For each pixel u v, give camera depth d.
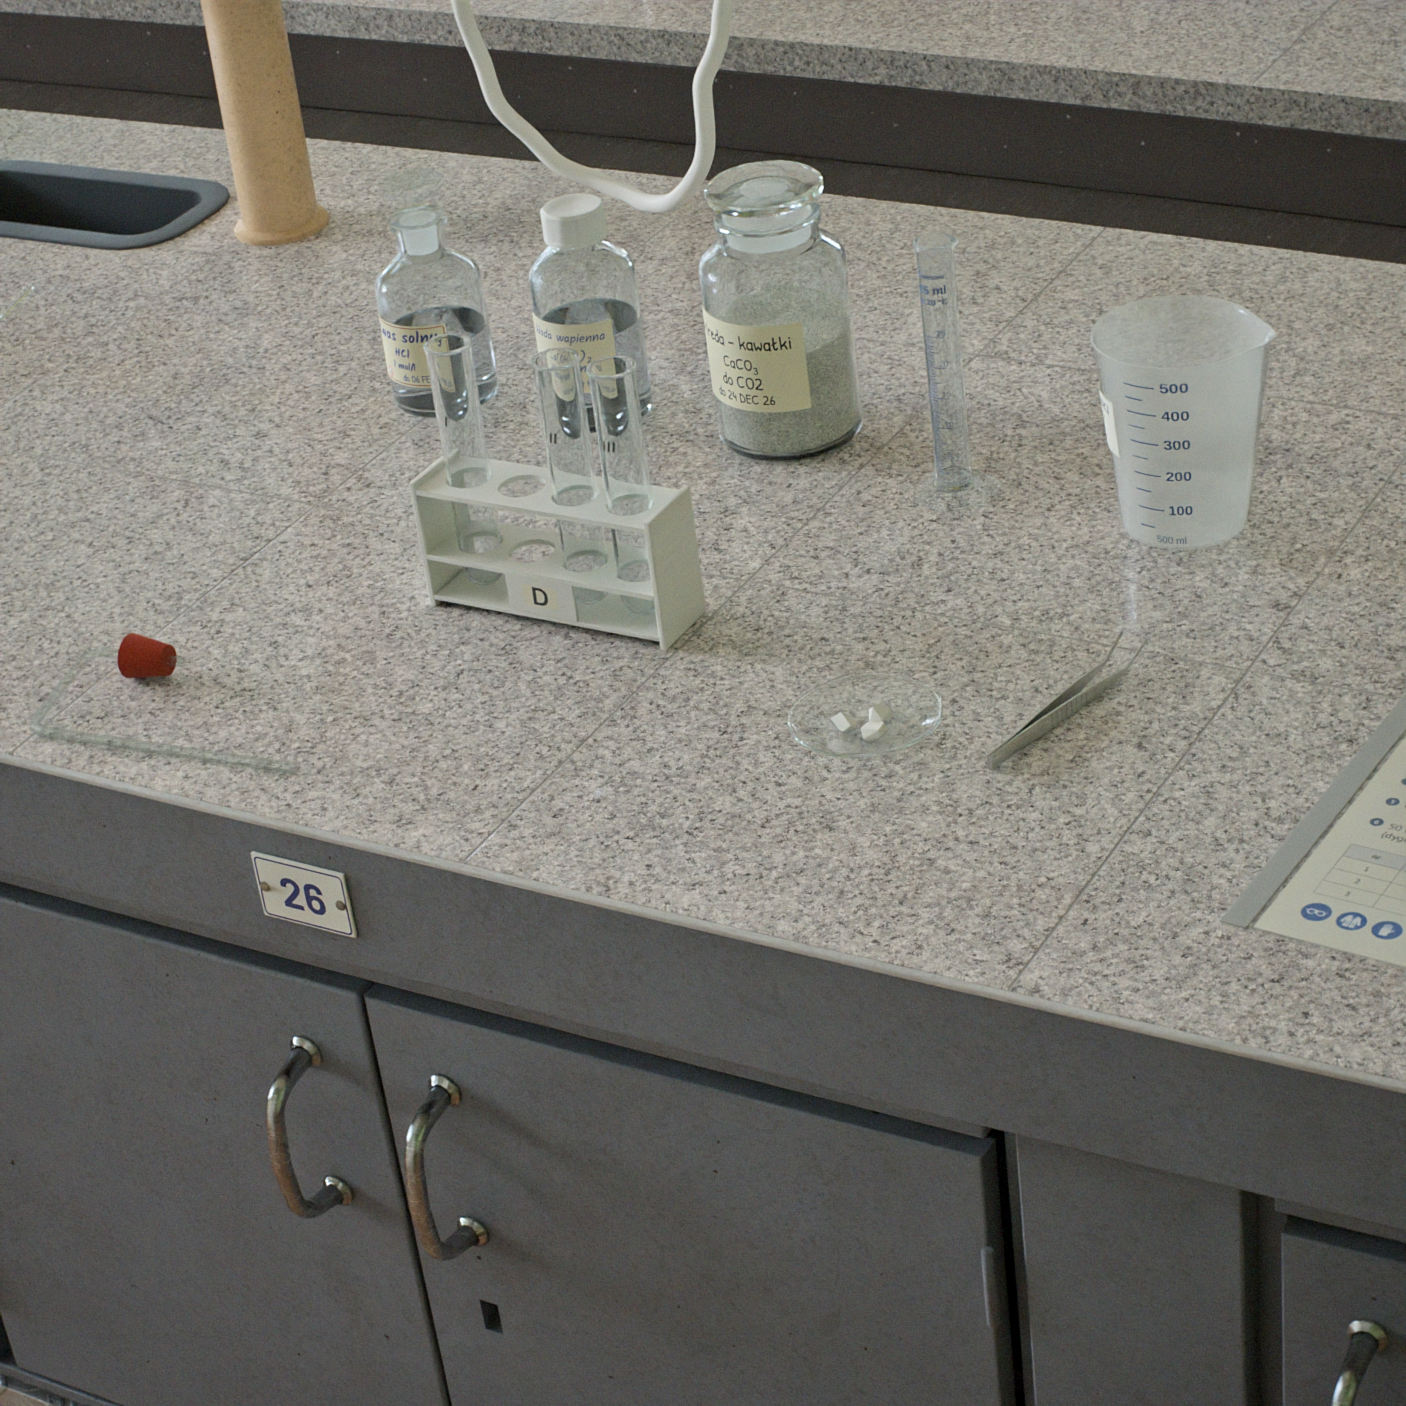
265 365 2.196
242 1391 2.047
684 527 1.808
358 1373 1.972
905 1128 1.639
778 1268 1.729
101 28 2.970
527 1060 1.745
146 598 1.936
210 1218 1.967
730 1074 1.692
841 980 1.562
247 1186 1.931
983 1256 1.639
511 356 2.162
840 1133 1.653
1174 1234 1.573
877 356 2.099
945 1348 1.696
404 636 1.862
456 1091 1.784
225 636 1.886
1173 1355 1.615
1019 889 1.584
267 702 1.817
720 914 1.596
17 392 2.208
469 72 2.786
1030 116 2.535
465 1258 1.860
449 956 1.694
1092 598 1.811
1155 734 1.687
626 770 1.716
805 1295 1.730
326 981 1.803
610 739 1.743
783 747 1.717
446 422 1.824
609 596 1.857
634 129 2.731
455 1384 1.928
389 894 1.693
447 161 2.471
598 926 1.627
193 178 2.498
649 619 1.830
